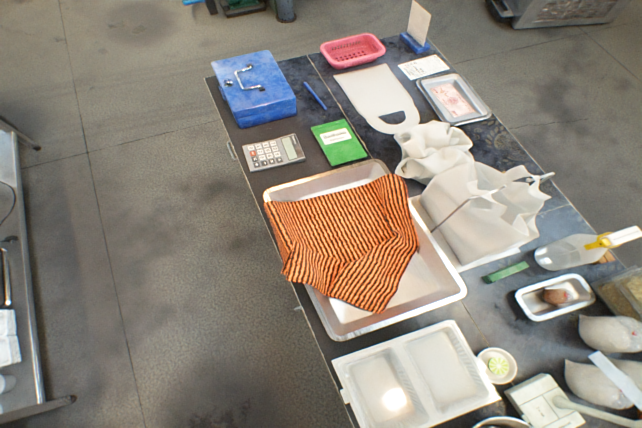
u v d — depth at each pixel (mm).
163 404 1522
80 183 2009
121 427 1484
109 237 1864
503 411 727
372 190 946
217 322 1674
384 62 1168
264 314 1691
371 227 901
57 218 1913
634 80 2356
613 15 2505
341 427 1484
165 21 2620
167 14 2655
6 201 1718
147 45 2507
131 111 2240
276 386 1554
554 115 2222
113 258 1813
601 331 736
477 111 1072
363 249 875
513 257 873
